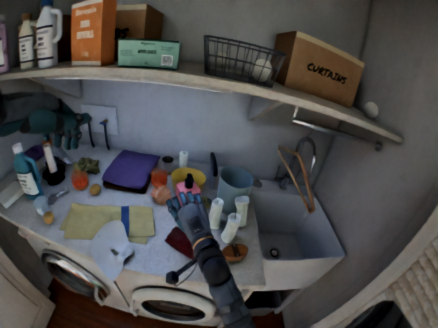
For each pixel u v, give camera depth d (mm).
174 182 794
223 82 440
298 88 625
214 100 906
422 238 279
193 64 706
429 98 357
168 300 656
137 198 760
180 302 660
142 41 407
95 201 688
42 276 863
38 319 618
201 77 435
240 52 789
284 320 1090
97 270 670
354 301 464
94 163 851
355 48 721
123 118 954
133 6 495
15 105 118
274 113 928
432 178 344
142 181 784
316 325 612
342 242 774
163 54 432
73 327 769
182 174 899
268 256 1014
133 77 458
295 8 668
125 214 672
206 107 924
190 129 984
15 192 539
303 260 669
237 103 910
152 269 519
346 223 776
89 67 416
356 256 653
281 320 1104
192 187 681
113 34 447
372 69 657
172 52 433
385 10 499
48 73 407
